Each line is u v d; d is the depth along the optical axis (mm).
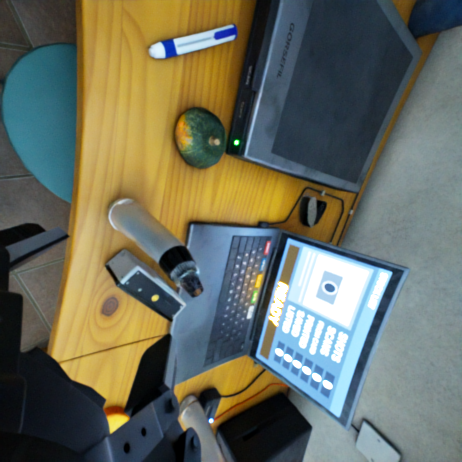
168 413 118
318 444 816
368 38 435
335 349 500
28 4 777
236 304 530
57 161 517
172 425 124
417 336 636
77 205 312
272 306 564
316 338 517
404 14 555
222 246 451
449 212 605
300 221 599
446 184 612
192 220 412
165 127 339
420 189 643
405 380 654
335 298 487
